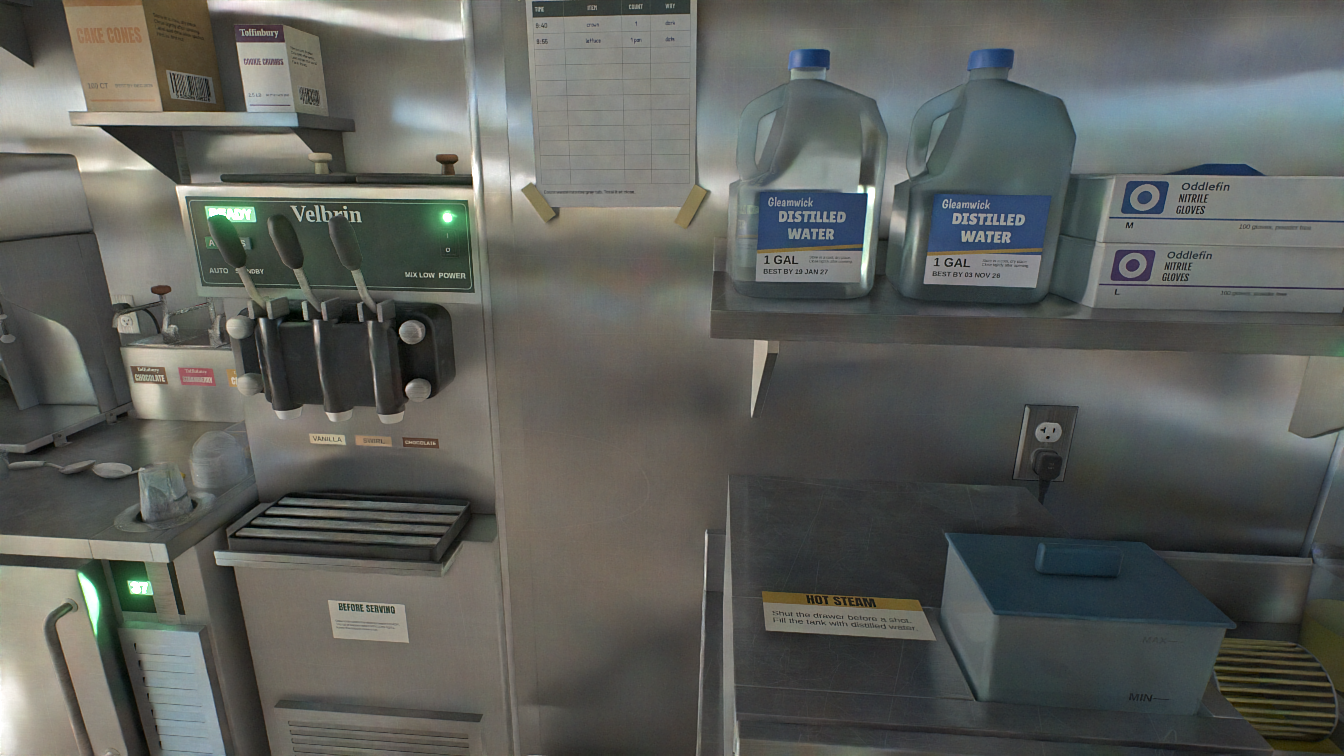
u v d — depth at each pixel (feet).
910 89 2.829
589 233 3.111
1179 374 3.080
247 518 4.303
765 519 2.673
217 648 4.303
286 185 3.668
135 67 5.000
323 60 5.581
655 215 3.063
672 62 2.867
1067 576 1.844
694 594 3.625
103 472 4.667
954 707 1.749
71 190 5.200
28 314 5.483
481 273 3.205
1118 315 2.180
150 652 4.267
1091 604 1.726
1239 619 3.271
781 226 2.298
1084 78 2.765
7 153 4.740
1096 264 2.269
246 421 4.325
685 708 3.848
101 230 6.167
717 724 2.641
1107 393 3.131
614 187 3.035
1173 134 2.798
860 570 2.340
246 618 4.373
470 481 4.319
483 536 4.120
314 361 3.747
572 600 3.698
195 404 5.616
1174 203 2.178
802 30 2.797
